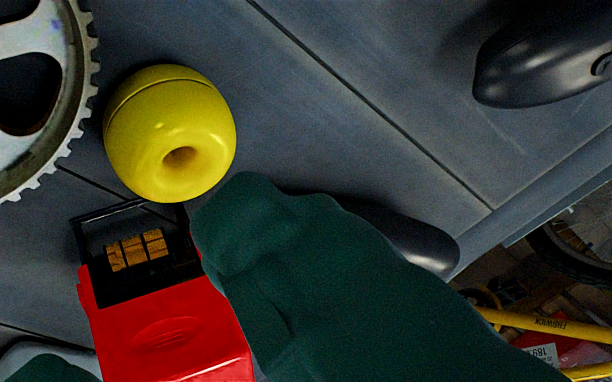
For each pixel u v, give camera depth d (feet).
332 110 0.982
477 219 1.274
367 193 1.137
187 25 0.822
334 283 0.267
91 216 1.006
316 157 1.044
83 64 0.707
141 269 0.920
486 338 0.193
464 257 1.355
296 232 0.315
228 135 0.792
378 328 0.223
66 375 0.383
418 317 0.214
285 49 0.884
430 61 0.962
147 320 0.854
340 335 0.236
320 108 0.973
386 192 1.148
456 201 1.216
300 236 0.311
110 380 0.807
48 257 1.054
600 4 0.815
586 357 6.869
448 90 1.012
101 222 1.028
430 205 1.205
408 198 1.175
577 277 5.253
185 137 0.767
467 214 1.254
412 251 1.057
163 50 0.839
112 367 0.818
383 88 0.976
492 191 1.222
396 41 0.920
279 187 1.072
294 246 0.308
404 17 0.895
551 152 1.183
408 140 1.069
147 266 0.921
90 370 1.192
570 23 0.817
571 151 1.196
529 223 1.415
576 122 1.141
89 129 0.897
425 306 0.215
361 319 0.233
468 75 1.000
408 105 1.013
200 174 0.820
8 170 0.813
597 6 0.815
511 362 0.176
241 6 0.822
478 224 1.302
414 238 1.059
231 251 0.321
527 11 0.863
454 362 0.192
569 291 6.608
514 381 0.170
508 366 0.175
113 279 0.918
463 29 0.935
